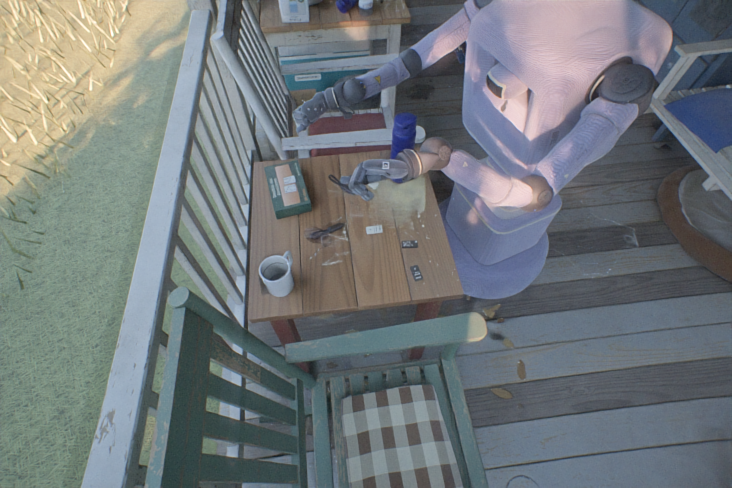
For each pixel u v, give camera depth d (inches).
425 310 49.24
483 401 62.49
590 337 68.40
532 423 60.72
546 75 37.29
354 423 42.92
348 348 40.12
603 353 66.85
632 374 64.94
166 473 20.99
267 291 43.47
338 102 46.29
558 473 57.08
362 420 42.82
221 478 25.81
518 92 42.62
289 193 49.25
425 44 50.16
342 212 49.64
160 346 34.98
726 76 82.08
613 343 67.83
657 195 84.03
